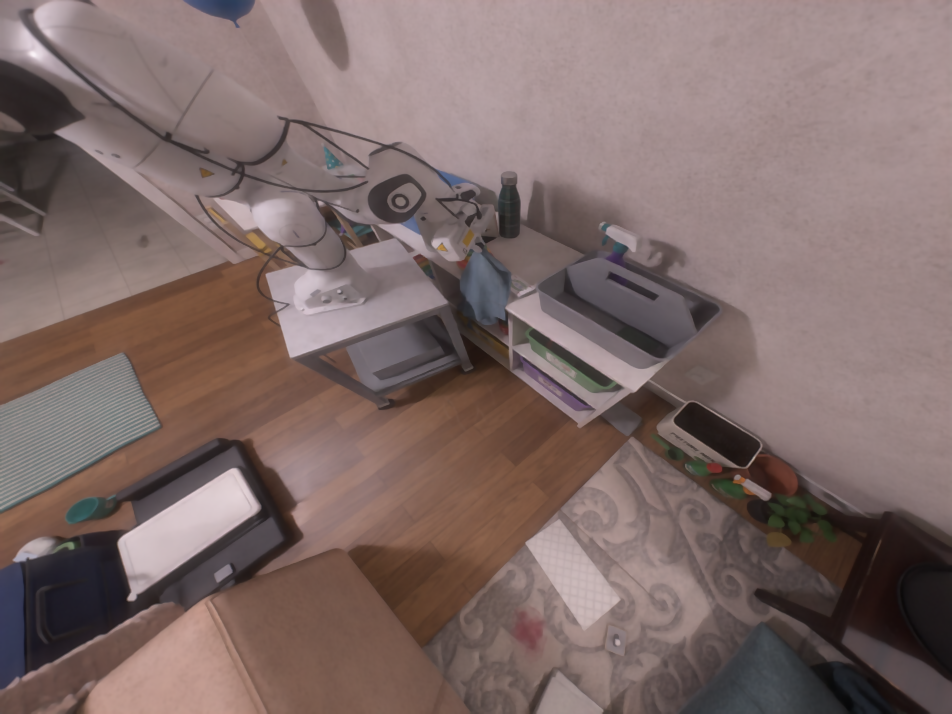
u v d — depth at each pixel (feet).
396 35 3.048
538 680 2.729
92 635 2.582
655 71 1.849
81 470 3.923
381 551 3.361
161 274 6.384
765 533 3.412
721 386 3.438
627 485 3.712
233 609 1.864
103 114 1.321
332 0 3.316
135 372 4.872
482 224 2.105
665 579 3.153
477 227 2.108
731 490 3.414
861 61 1.336
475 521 3.525
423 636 2.937
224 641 1.730
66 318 5.634
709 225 2.275
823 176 1.673
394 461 3.956
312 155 6.053
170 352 5.110
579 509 3.560
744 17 1.471
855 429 2.655
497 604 3.051
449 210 2.070
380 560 3.311
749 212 2.037
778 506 3.102
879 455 2.675
